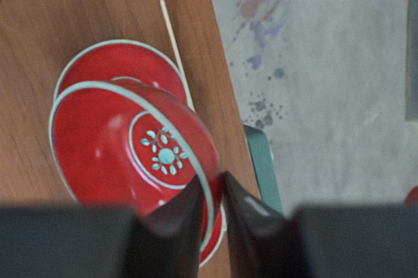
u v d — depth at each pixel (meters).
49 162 0.257
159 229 0.068
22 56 0.237
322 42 1.252
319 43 1.249
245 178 0.311
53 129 0.153
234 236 0.097
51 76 0.245
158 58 0.229
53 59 0.243
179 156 0.165
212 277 0.323
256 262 0.059
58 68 0.246
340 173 1.405
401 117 1.440
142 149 0.178
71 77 0.219
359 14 1.274
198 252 0.119
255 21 1.158
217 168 0.129
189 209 0.090
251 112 1.226
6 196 0.253
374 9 1.288
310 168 1.354
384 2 1.295
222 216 0.261
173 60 0.269
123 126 0.176
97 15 0.246
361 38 1.298
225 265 0.325
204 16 0.269
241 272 0.082
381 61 1.348
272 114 1.253
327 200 1.414
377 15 1.298
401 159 1.490
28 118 0.247
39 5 0.233
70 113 0.152
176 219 0.080
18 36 0.233
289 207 1.364
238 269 0.090
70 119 0.156
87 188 0.177
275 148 1.287
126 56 0.237
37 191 0.259
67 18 0.240
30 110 0.246
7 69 0.236
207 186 0.117
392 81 1.386
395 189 1.517
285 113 1.267
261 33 1.174
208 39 0.274
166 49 0.266
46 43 0.240
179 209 0.089
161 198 0.184
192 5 0.265
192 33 0.269
